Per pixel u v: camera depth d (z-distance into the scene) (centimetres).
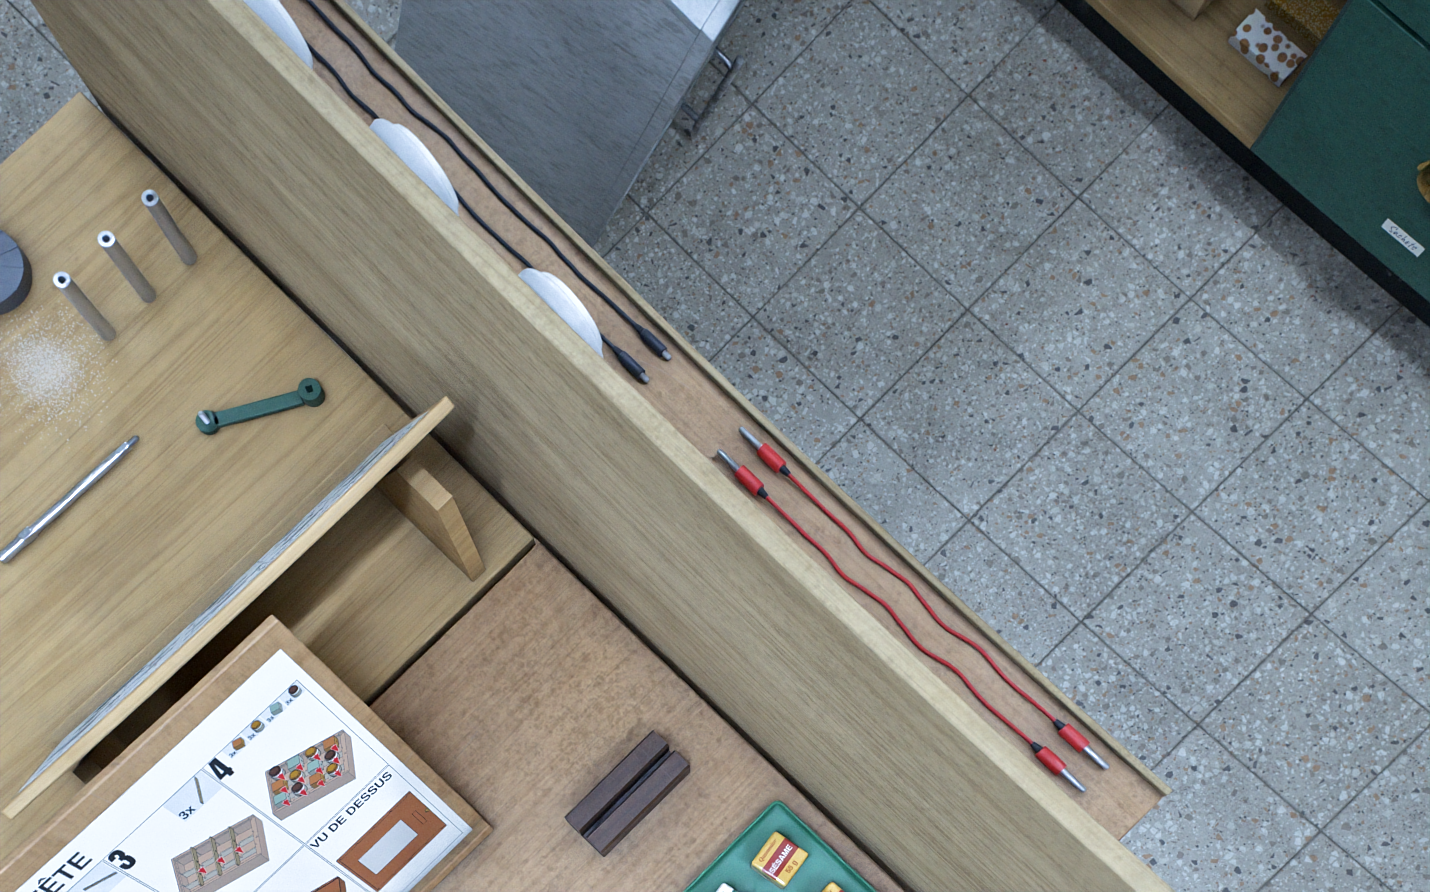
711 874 123.2
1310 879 208.7
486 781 124.9
